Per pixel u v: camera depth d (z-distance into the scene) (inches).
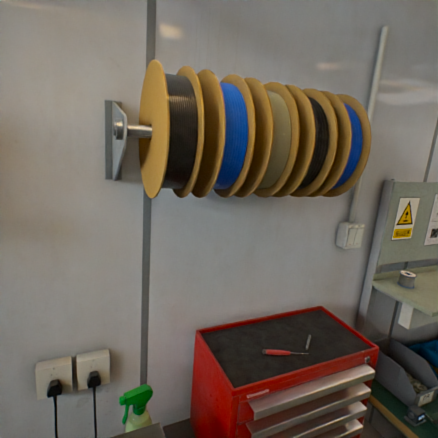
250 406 31.72
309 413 33.91
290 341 39.14
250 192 28.68
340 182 32.67
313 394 33.35
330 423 36.03
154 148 25.23
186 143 23.40
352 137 30.12
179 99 23.06
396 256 51.79
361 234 47.35
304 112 28.13
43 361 33.94
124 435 27.56
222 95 23.79
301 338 39.93
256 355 36.09
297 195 33.34
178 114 22.81
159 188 24.33
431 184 51.00
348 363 36.88
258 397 31.92
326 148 29.01
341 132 29.89
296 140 26.60
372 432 43.21
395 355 57.12
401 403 49.69
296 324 42.88
